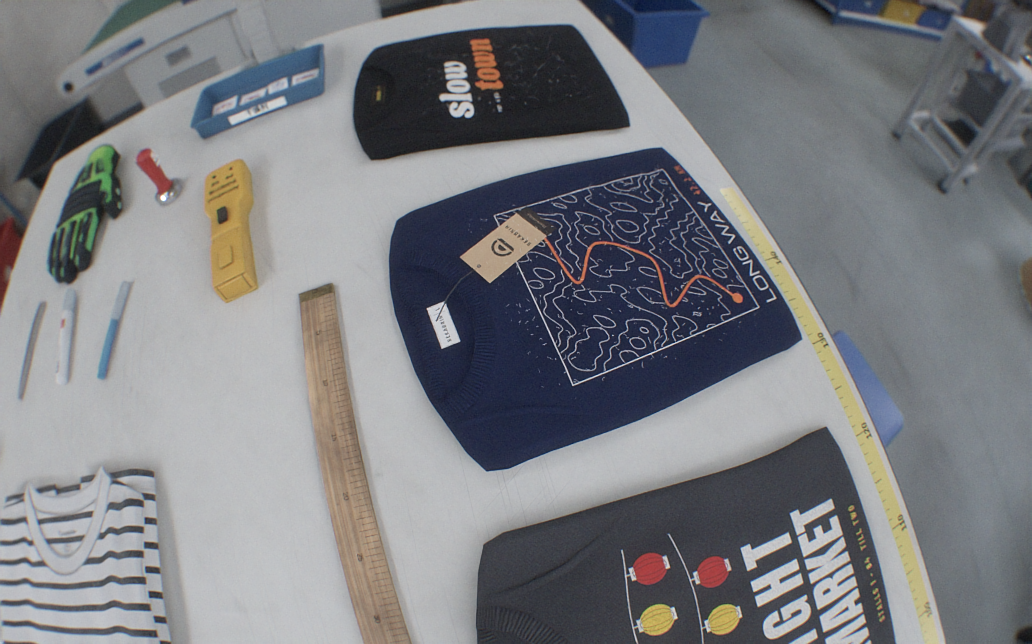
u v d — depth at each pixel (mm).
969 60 2669
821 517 320
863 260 1493
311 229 489
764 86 1998
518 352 398
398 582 326
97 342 427
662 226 459
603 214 467
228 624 298
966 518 1004
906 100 2086
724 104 1901
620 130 552
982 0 2644
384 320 434
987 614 822
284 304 445
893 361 1295
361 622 304
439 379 394
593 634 291
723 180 513
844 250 1514
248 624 300
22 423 372
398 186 513
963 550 954
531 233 454
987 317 1361
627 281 428
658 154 513
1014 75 1043
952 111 2109
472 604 318
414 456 375
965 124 2053
